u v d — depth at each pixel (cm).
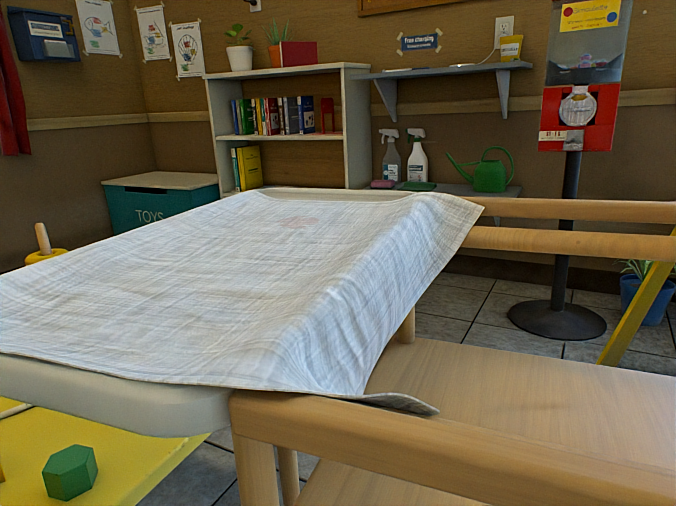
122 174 291.4
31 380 21.9
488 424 42.6
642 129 180.4
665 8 167.3
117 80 282.1
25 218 245.2
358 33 221.3
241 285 33.1
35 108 244.0
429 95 214.0
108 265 37.8
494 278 224.3
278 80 248.2
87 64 265.3
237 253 40.0
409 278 41.2
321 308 26.6
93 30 266.4
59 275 35.4
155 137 305.7
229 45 257.5
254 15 244.8
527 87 194.3
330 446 17.7
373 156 236.1
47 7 244.5
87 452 47.6
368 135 229.8
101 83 273.5
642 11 170.4
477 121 207.5
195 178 270.8
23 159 241.5
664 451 38.8
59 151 256.6
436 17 203.0
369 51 221.3
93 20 265.8
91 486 47.2
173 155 302.8
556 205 49.0
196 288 33.0
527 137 199.8
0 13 217.1
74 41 244.8
